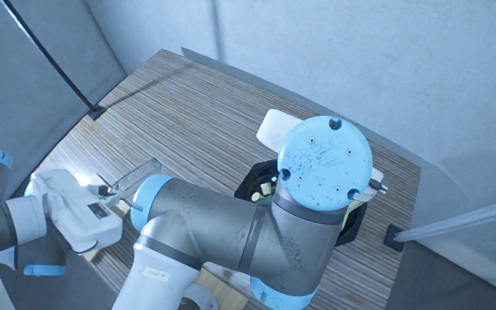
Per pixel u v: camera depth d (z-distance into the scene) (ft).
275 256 0.479
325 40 1.874
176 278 0.464
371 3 1.368
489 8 0.849
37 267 0.960
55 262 1.064
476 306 2.690
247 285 1.510
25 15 2.975
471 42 1.072
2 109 3.349
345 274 1.512
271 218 0.530
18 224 0.612
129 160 2.092
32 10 3.048
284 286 0.474
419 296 3.022
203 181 1.967
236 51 2.710
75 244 0.715
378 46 1.597
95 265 1.558
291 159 0.425
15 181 4.180
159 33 3.366
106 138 2.242
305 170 0.416
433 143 1.900
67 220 0.764
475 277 2.994
